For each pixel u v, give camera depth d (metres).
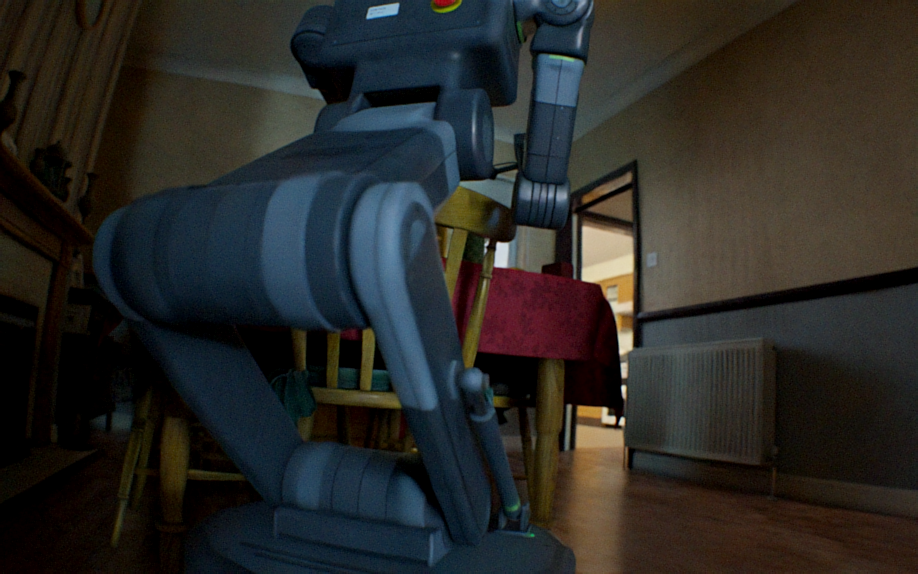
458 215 1.027
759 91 2.550
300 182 0.367
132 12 2.453
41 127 1.682
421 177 0.508
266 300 0.370
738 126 2.687
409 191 0.366
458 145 0.675
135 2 2.456
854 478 1.884
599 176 3.910
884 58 1.867
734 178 2.702
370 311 0.366
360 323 0.378
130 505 1.473
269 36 3.180
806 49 2.260
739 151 2.675
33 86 1.537
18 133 1.503
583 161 4.129
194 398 0.515
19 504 1.190
